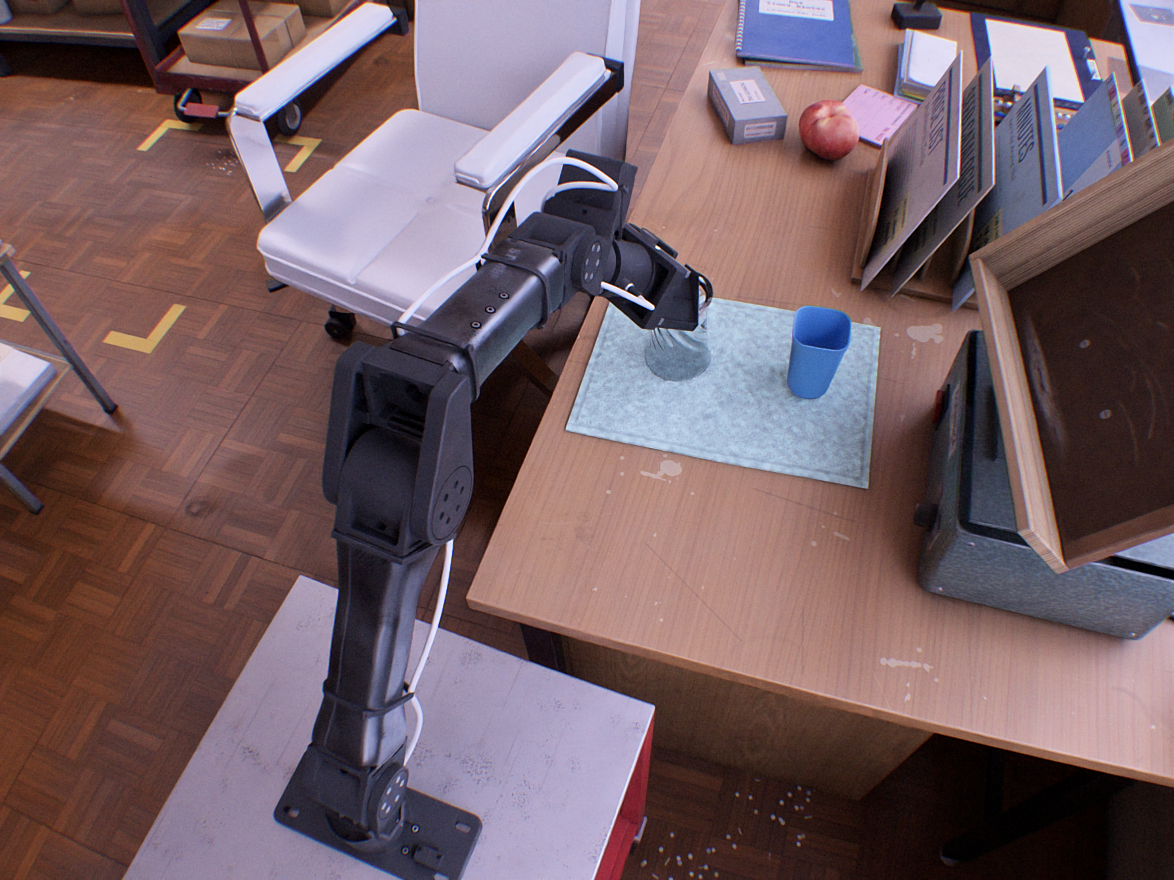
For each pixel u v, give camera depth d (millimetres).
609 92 1464
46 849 1333
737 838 1360
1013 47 1464
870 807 1384
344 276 1484
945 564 779
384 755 626
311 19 2613
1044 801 985
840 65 1397
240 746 780
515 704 806
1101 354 703
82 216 2346
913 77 1321
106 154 2529
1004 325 780
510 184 1287
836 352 896
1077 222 772
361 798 620
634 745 782
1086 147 1017
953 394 866
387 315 1498
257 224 2291
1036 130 1001
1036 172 958
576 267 685
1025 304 812
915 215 985
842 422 963
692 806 1393
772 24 1474
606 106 1605
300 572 1659
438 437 525
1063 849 1327
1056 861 1316
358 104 2631
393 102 2631
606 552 874
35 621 1592
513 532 889
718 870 1331
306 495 1766
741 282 1103
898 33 1491
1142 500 595
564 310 2070
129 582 1645
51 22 2671
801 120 1230
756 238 1154
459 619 1599
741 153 1268
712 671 811
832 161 1256
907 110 1324
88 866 1320
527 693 812
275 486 1780
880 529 885
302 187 2383
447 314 590
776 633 819
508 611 839
